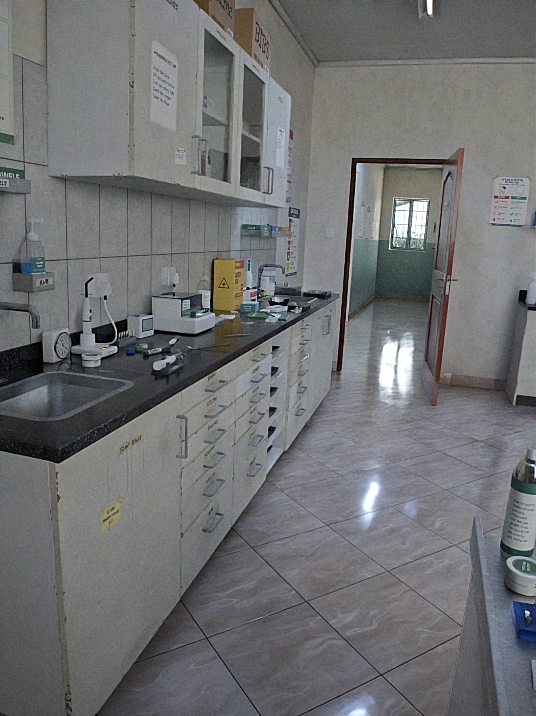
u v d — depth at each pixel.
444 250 4.416
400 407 4.383
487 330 4.981
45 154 1.697
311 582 2.106
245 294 3.355
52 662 1.219
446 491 2.931
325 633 1.829
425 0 3.403
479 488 2.980
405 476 3.101
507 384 4.956
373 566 2.226
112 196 2.083
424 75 4.713
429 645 1.785
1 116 1.501
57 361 1.758
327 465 3.210
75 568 1.203
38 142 1.660
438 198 11.827
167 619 1.862
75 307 1.939
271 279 3.939
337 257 5.255
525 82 4.491
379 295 12.603
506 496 2.893
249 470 2.455
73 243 1.887
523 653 0.685
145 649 1.717
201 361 1.857
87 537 1.239
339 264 5.263
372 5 3.627
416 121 4.809
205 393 1.850
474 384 5.097
